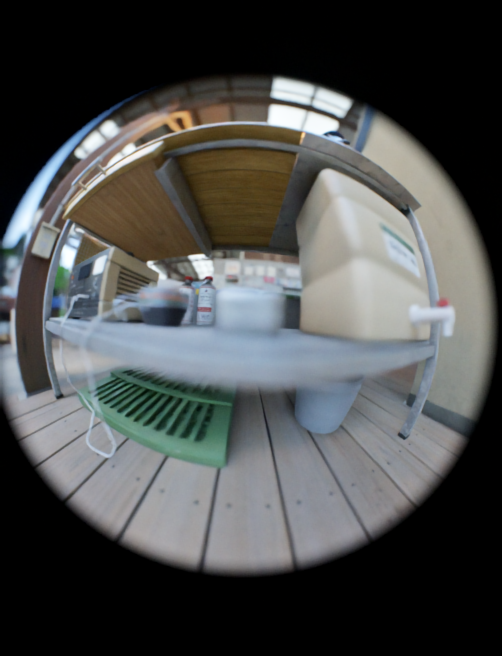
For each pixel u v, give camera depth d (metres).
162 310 0.194
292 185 0.200
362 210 0.096
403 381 0.344
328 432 0.224
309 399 0.261
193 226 0.315
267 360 0.092
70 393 0.158
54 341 0.424
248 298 0.140
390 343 0.105
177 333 0.132
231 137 0.083
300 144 0.084
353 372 0.091
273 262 2.927
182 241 0.400
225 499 0.085
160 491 0.071
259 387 0.543
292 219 0.338
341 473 0.100
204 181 0.200
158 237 0.348
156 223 0.273
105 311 0.172
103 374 0.367
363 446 0.141
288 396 0.462
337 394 0.211
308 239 0.219
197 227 0.341
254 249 0.546
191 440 0.174
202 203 0.283
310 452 0.179
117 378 0.311
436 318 0.052
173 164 0.118
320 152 0.084
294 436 0.240
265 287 2.946
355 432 0.195
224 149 0.112
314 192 0.150
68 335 0.096
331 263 0.155
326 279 0.177
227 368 0.093
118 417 0.162
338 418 0.215
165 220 0.270
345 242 0.116
